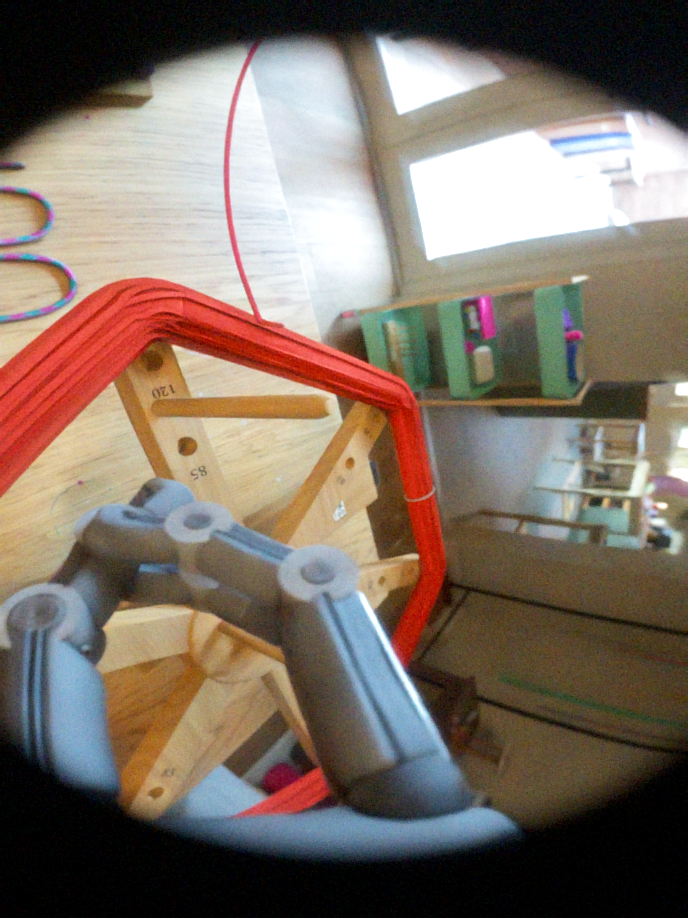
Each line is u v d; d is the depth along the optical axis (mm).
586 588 1951
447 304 1318
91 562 85
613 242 1353
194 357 281
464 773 1509
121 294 159
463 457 2546
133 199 236
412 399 334
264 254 320
